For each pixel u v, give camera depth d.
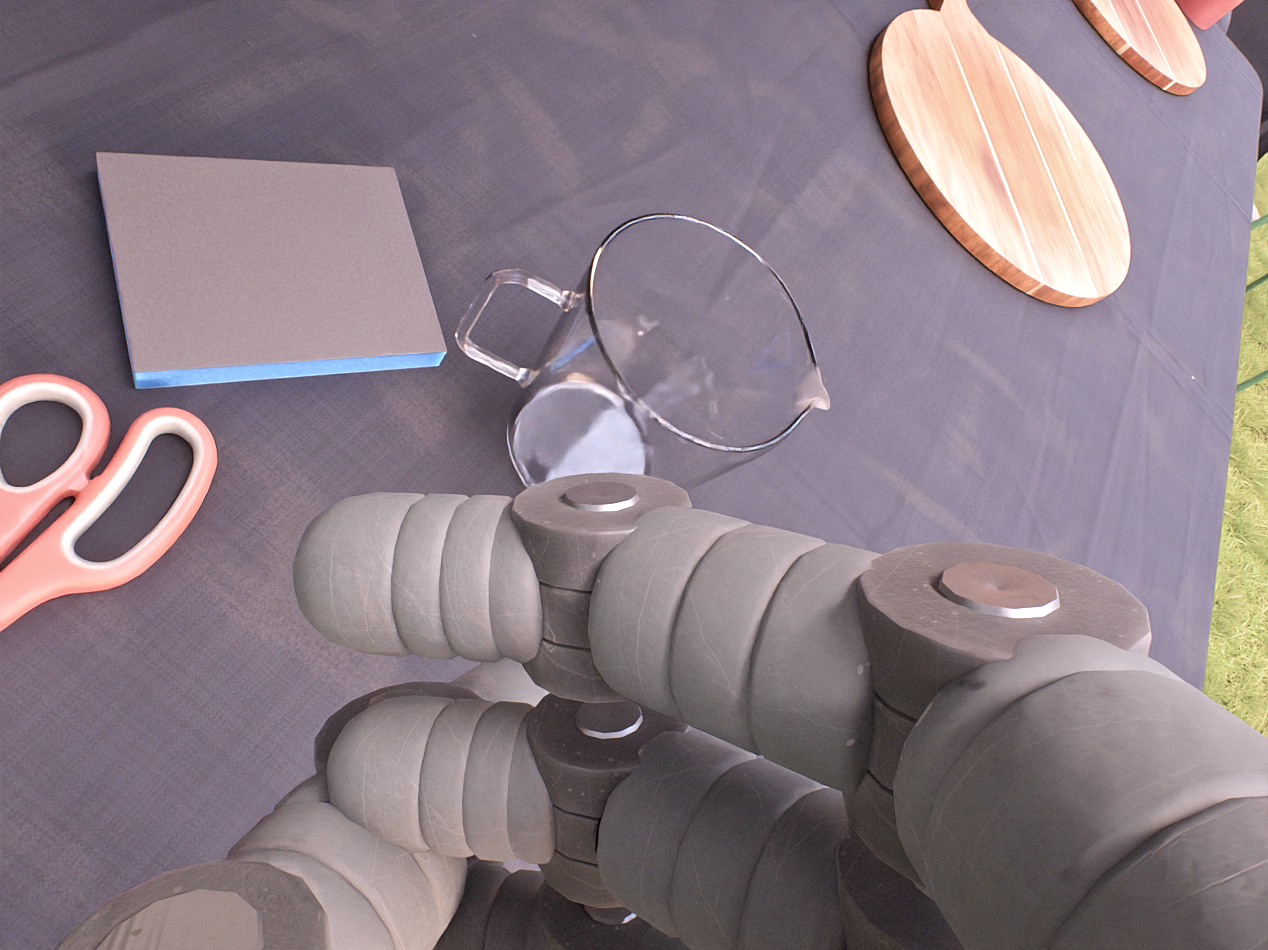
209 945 0.064
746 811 0.067
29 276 0.299
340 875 0.075
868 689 0.052
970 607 0.050
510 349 0.389
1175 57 1.015
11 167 0.310
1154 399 0.678
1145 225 0.807
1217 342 0.785
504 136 0.438
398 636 0.073
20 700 0.252
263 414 0.322
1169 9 1.086
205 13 0.377
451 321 0.379
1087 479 0.583
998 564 0.055
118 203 0.311
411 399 0.354
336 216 0.355
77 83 0.335
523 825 0.076
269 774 0.277
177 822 0.260
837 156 0.585
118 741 0.260
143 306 0.301
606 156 0.470
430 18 0.445
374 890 0.075
